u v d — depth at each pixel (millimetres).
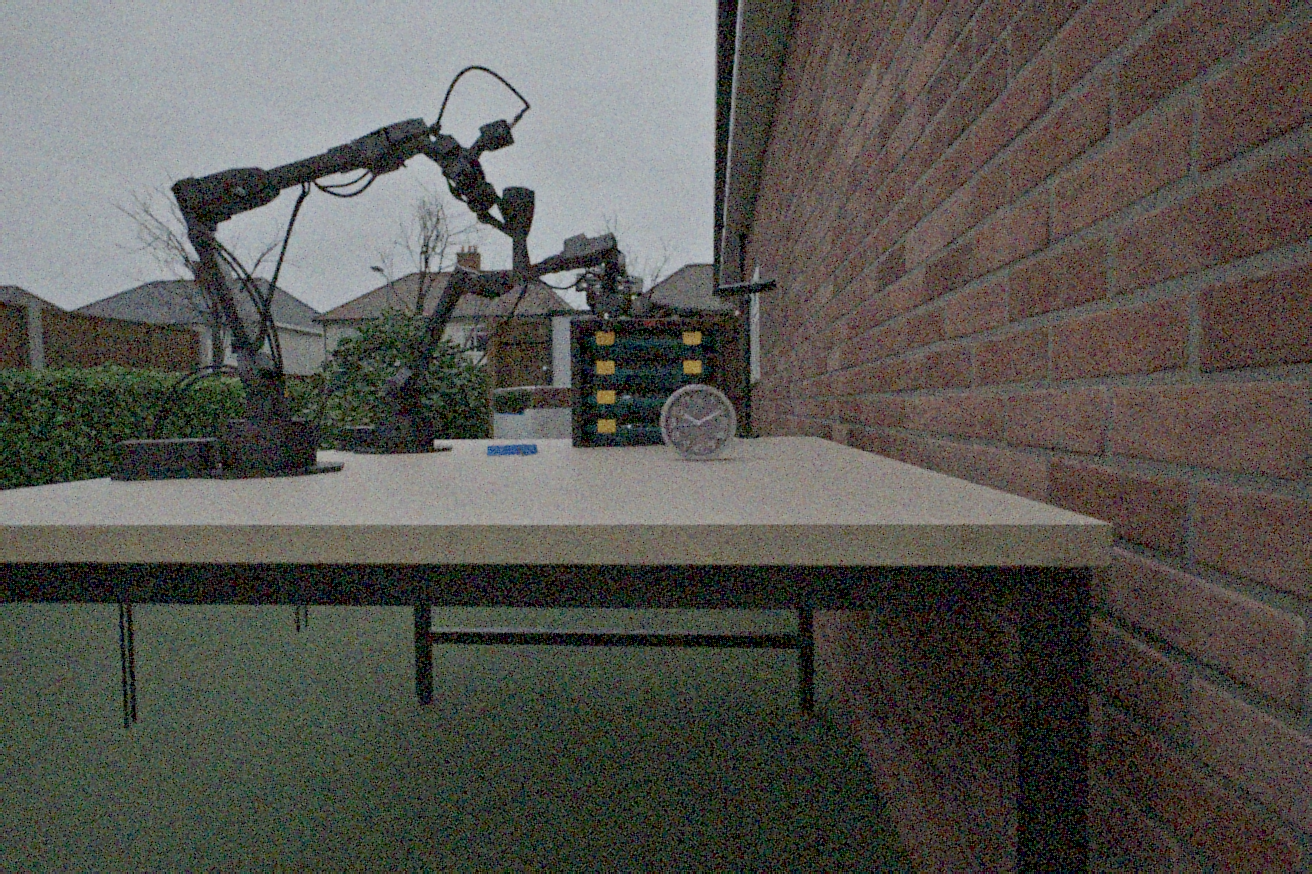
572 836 1407
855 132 1746
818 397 2391
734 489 778
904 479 854
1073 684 546
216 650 2530
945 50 1077
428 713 1984
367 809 1512
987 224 923
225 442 1017
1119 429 626
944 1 1073
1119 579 626
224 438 1019
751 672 2254
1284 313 444
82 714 2009
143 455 975
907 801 1324
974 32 961
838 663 2046
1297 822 439
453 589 581
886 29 1429
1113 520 635
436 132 1058
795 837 1394
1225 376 499
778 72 3581
